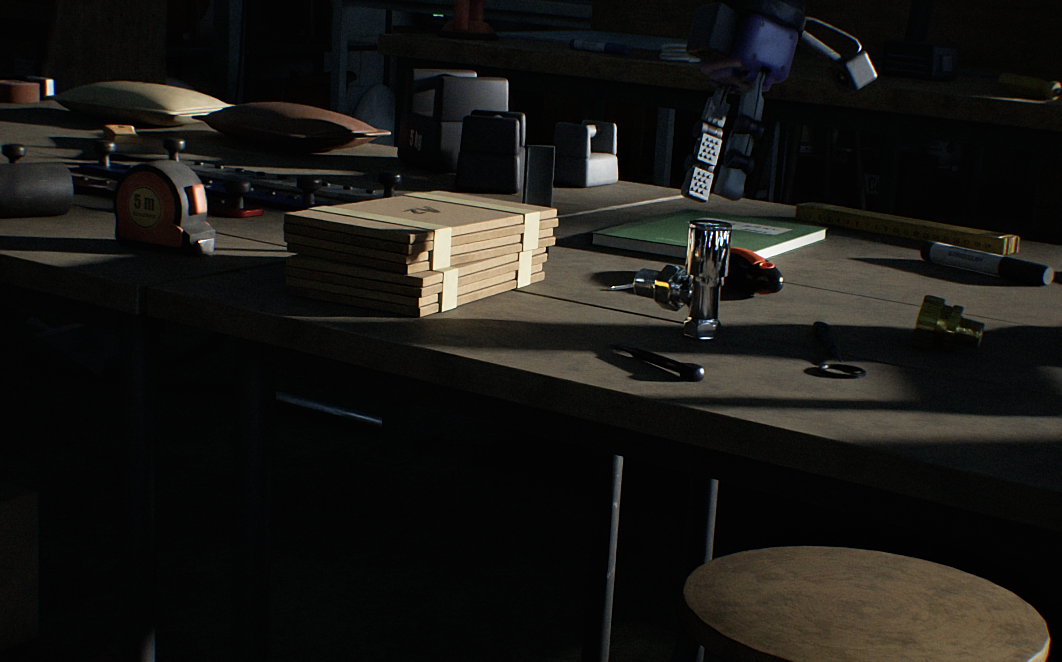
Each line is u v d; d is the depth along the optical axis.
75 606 2.872
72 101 2.368
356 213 1.386
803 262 1.646
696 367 1.182
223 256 1.512
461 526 3.362
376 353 1.257
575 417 1.228
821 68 3.317
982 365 1.276
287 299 1.360
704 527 2.046
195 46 7.731
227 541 3.209
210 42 8.086
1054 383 1.235
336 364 1.346
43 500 3.369
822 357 1.274
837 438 1.067
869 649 1.551
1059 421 1.137
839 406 1.141
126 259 1.474
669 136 6.349
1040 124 2.826
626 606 3.012
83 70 4.724
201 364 4.440
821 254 1.694
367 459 3.743
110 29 4.774
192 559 3.110
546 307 1.387
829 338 1.298
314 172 2.034
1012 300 1.524
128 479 1.485
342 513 3.396
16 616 2.696
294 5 8.242
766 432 1.088
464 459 3.783
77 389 4.146
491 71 3.455
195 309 1.353
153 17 4.888
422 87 2.152
